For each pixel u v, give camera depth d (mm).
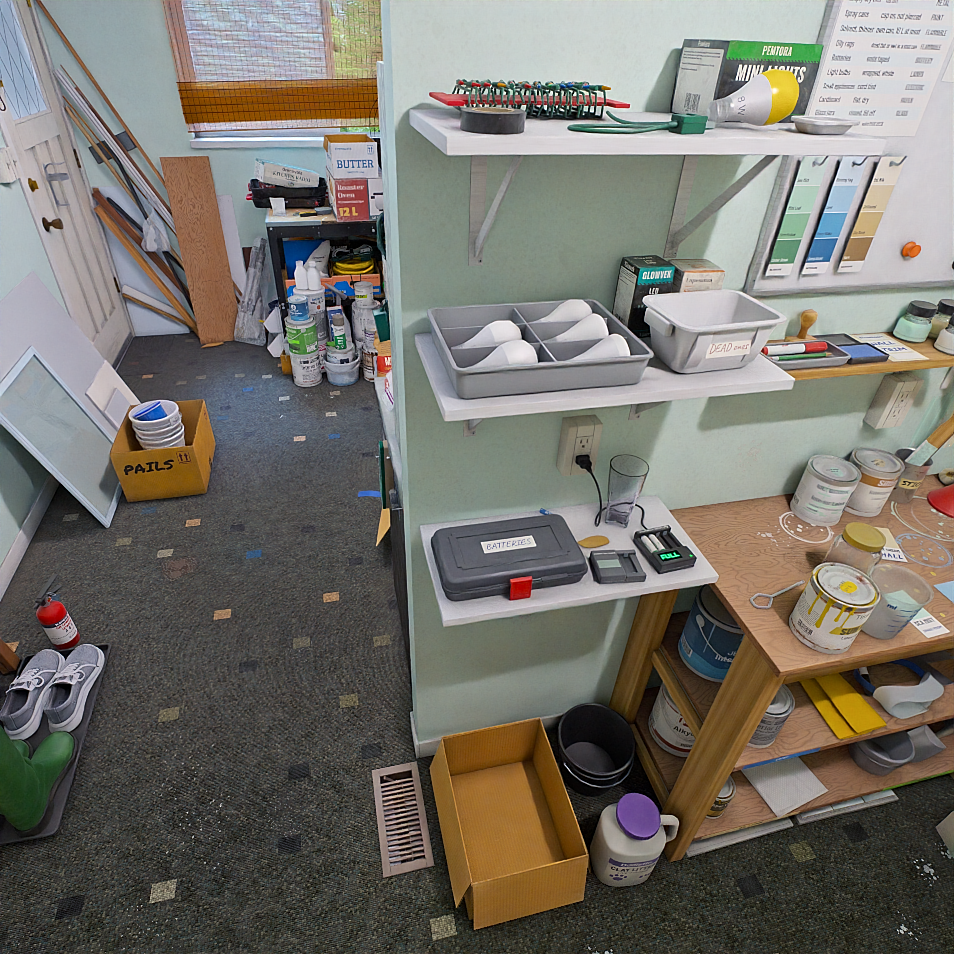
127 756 1756
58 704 1835
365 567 2405
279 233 3397
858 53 887
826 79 899
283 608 2223
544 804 1679
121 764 1736
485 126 625
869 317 1202
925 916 1485
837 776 1642
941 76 936
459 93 815
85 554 2415
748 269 1076
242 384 3591
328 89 3514
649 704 1806
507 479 1236
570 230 961
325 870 1534
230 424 3230
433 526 1251
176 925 1428
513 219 931
